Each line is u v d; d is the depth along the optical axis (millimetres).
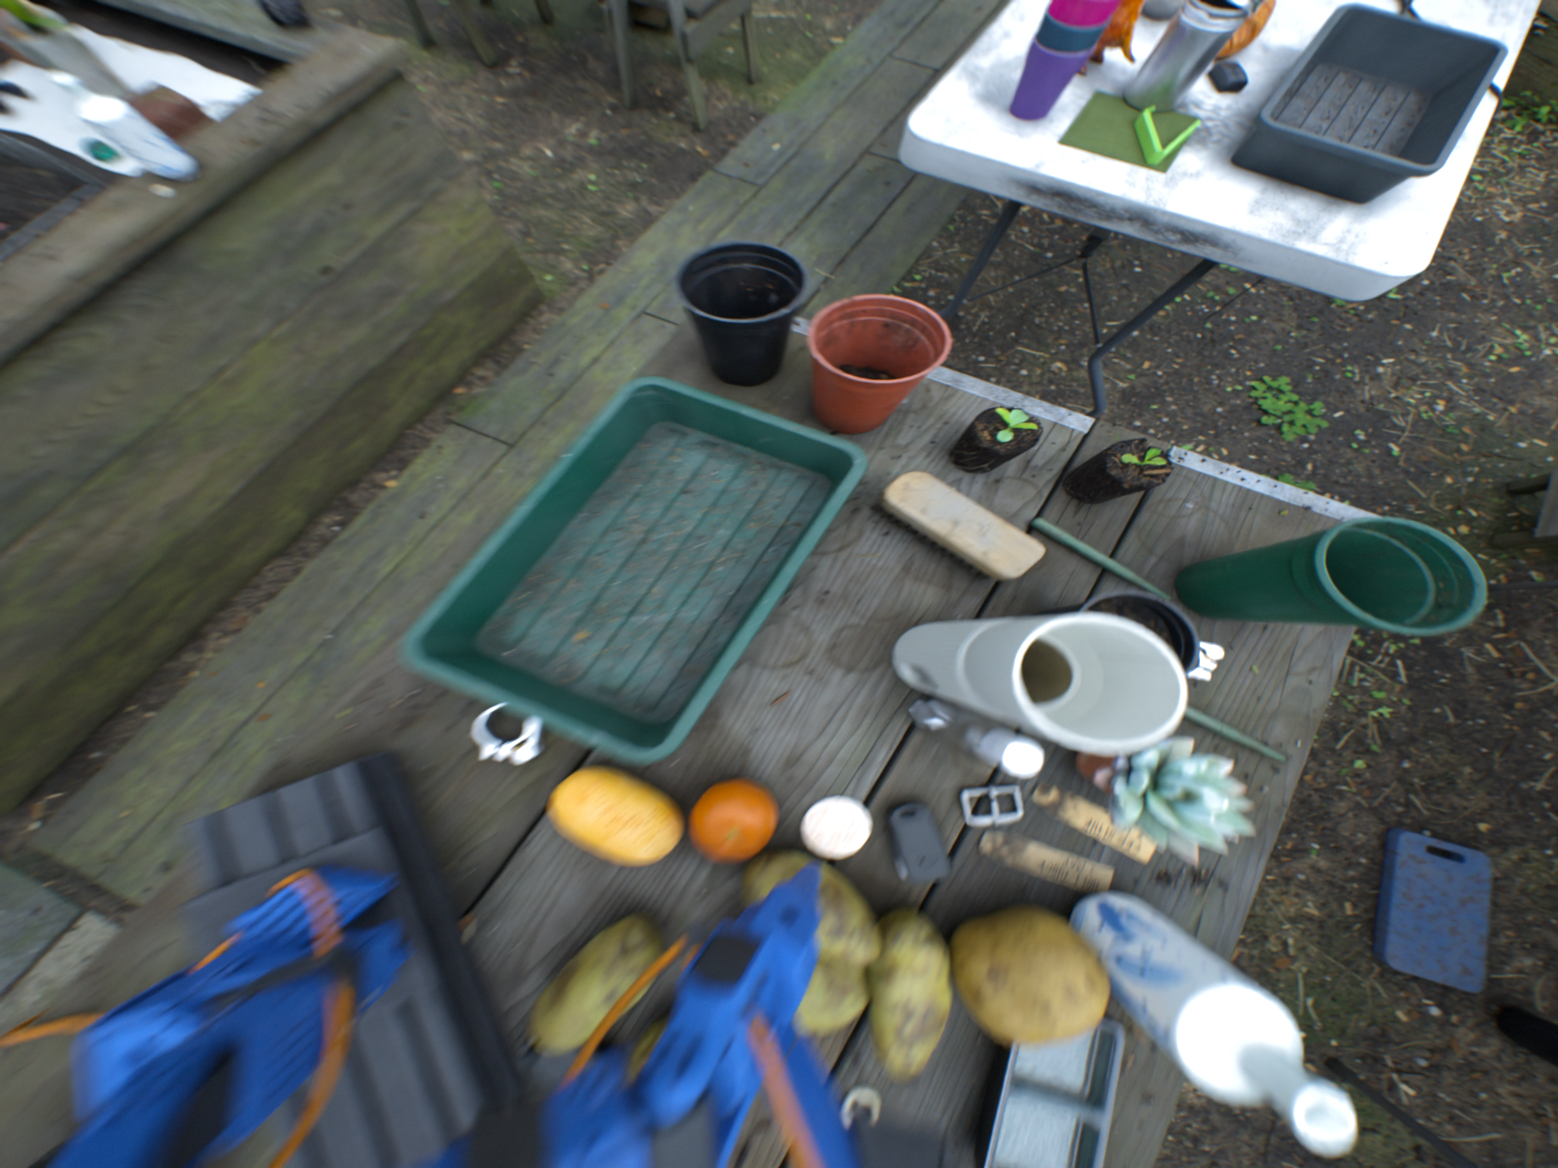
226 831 298
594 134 1610
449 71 1693
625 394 368
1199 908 323
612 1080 149
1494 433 1318
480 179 1551
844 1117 177
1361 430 1318
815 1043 302
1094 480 368
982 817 334
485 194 1536
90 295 711
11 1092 294
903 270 1461
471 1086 266
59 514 824
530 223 1502
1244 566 324
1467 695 1125
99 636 984
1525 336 1402
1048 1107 278
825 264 1467
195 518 1001
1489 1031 951
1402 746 1094
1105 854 331
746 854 290
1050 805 338
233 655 1140
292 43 812
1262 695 361
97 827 1039
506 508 1244
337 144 838
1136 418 1327
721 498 401
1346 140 601
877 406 359
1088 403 1340
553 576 380
